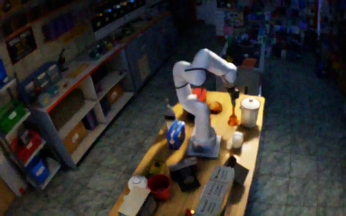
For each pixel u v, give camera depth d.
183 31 5.824
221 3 4.564
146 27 3.422
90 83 2.558
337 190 1.717
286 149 2.320
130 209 0.859
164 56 4.188
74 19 2.516
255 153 1.206
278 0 4.896
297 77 3.479
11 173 1.961
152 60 3.784
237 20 4.454
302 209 1.685
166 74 3.993
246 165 1.150
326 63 3.260
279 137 2.485
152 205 0.970
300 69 3.685
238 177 1.019
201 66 0.982
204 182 1.103
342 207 1.537
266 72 3.700
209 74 3.827
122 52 3.073
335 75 3.288
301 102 2.940
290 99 3.028
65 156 2.318
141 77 3.528
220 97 1.671
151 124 2.961
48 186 2.219
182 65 1.042
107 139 2.813
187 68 1.017
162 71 4.102
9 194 1.950
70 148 2.478
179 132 1.262
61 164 2.332
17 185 2.033
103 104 2.974
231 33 4.498
